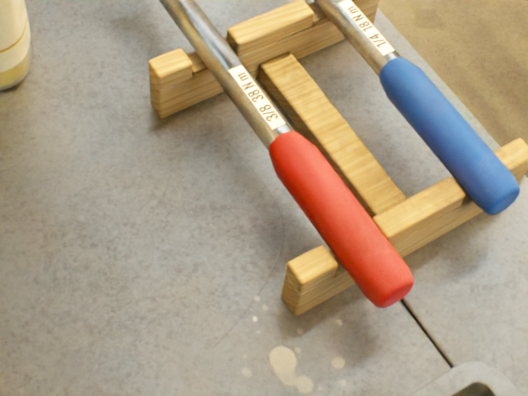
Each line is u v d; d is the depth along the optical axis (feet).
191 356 1.648
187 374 1.626
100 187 1.847
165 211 1.827
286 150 1.717
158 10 2.146
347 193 1.674
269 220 1.835
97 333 1.658
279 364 1.654
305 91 1.971
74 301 1.692
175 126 1.952
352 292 1.754
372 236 1.616
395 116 2.017
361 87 2.058
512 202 1.752
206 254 1.778
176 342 1.662
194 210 1.834
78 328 1.660
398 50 2.133
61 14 2.115
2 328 1.643
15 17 1.834
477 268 1.806
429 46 5.911
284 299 1.719
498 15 6.137
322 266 1.622
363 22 1.935
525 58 5.925
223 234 1.807
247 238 1.807
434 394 1.471
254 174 1.897
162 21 2.126
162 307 1.702
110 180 1.859
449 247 1.831
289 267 1.621
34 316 1.664
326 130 1.914
